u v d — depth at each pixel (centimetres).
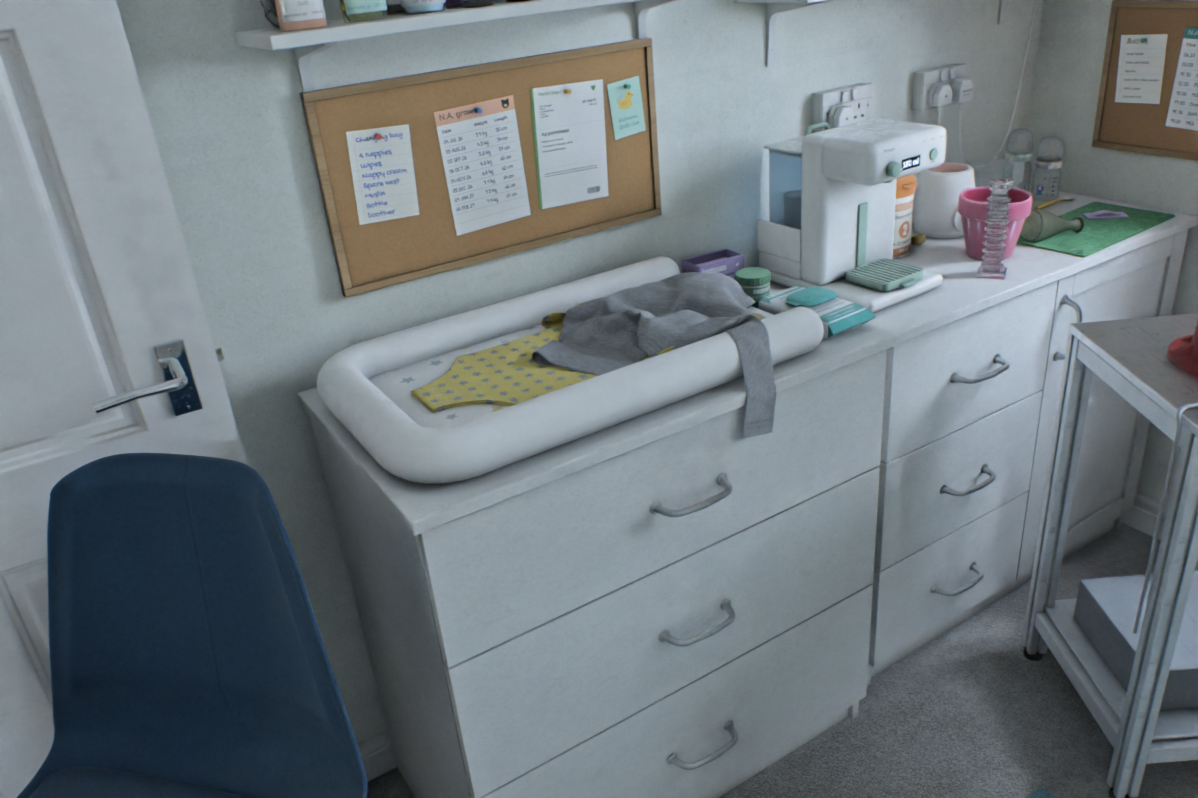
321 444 158.4
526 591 134.0
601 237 181.6
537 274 176.6
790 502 159.1
